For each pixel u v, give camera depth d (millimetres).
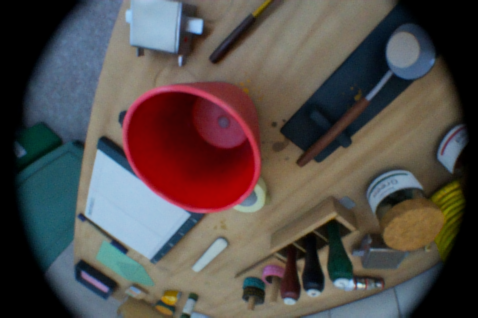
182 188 184
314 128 202
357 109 157
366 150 207
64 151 1418
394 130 190
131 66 216
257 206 256
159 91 120
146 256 422
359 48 158
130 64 215
